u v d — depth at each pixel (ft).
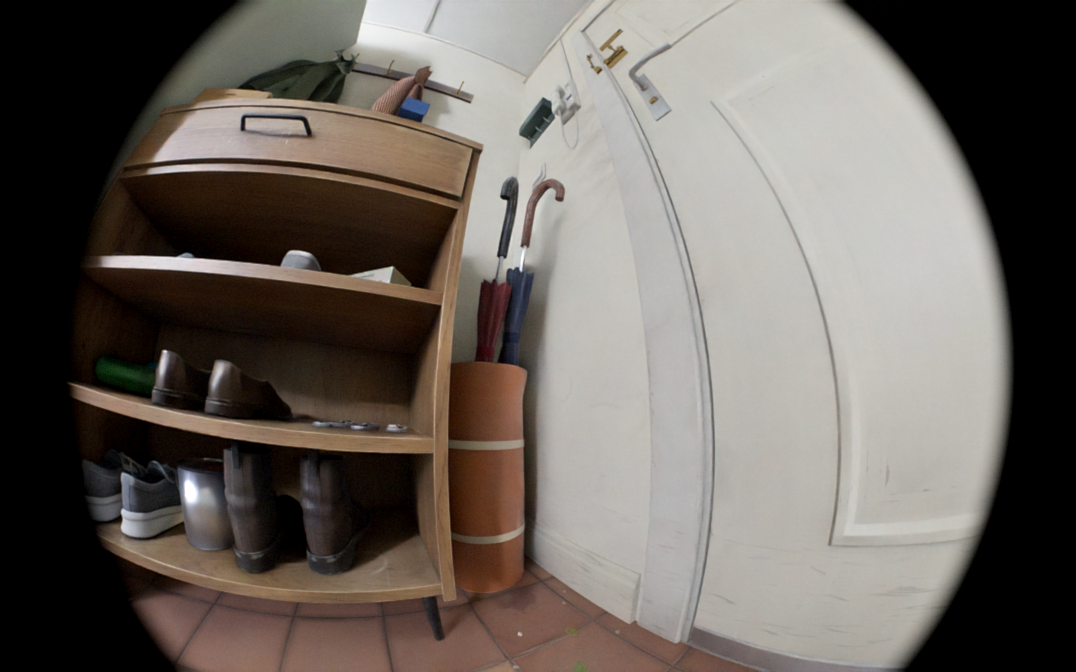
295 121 0.647
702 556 0.818
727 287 0.907
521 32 2.750
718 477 0.860
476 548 1.333
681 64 0.922
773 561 0.573
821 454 0.539
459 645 0.802
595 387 1.528
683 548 0.865
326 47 1.133
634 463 1.224
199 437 0.841
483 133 2.813
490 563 1.330
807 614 0.370
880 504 0.306
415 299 1.019
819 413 0.569
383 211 1.123
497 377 1.561
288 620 0.561
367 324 1.257
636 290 1.329
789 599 0.458
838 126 0.335
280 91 0.778
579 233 1.794
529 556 1.807
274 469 1.186
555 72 2.571
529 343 2.239
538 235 2.323
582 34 1.944
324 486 0.799
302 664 0.365
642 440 1.206
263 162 0.595
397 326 1.317
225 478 0.521
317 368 1.500
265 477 0.694
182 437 0.736
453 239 1.148
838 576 0.344
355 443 0.803
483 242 2.558
